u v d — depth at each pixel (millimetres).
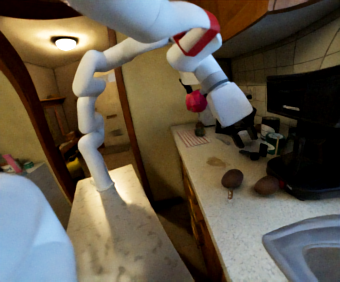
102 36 2045
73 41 1832
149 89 1101
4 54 883
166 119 1199
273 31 438
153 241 408
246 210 320
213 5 554
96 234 440
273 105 348
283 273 184
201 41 241
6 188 103
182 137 909
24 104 975
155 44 402
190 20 184
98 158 675
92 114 607
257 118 891
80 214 541
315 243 211
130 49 422
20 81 933
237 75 1038
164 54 1021
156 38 189
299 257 197
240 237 253
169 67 1060
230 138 783
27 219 93
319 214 254
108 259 347
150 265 326
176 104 1166
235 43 617
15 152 1120
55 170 1222
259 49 698
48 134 1189
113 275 305
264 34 467
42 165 1146
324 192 264
